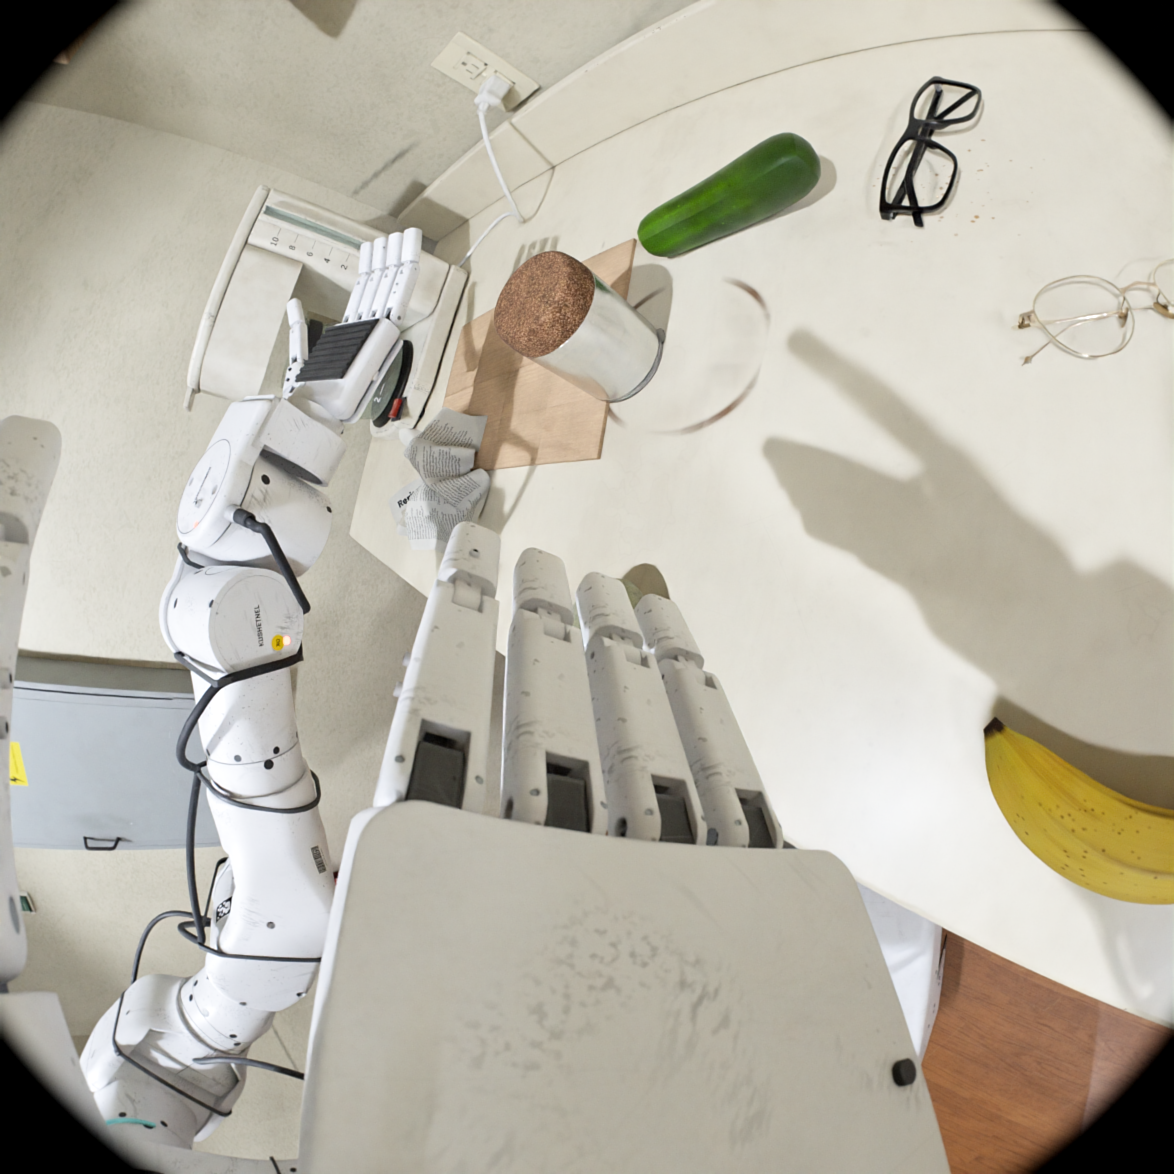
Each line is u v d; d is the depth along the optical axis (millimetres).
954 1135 446
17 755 393
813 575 231
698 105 311
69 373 422
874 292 210
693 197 256
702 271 299
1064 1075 345
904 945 503
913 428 197
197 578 261
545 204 471
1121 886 83
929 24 138
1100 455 129
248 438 249
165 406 554
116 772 531
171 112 327
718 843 77
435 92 375
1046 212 132
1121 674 118
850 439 221
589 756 75
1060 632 141
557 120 382
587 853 50
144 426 538
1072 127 103
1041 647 147
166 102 302
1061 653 140
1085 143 101
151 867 652
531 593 111
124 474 535
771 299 258
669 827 71
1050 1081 361
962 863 154
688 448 296
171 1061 186
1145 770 102
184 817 629
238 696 254
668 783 80
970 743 164
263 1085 659
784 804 224
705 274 296
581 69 305
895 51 173
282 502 281
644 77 297
